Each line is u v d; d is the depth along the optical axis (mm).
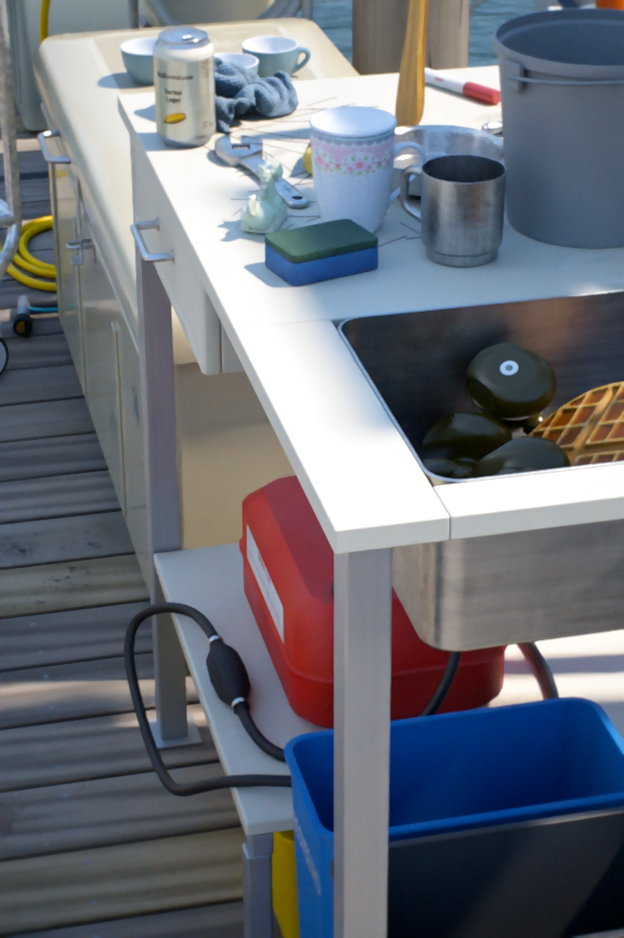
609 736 2197
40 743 2908
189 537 2944
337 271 2022
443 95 2520
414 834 2066
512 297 1985
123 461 3299
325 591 2370
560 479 1667
